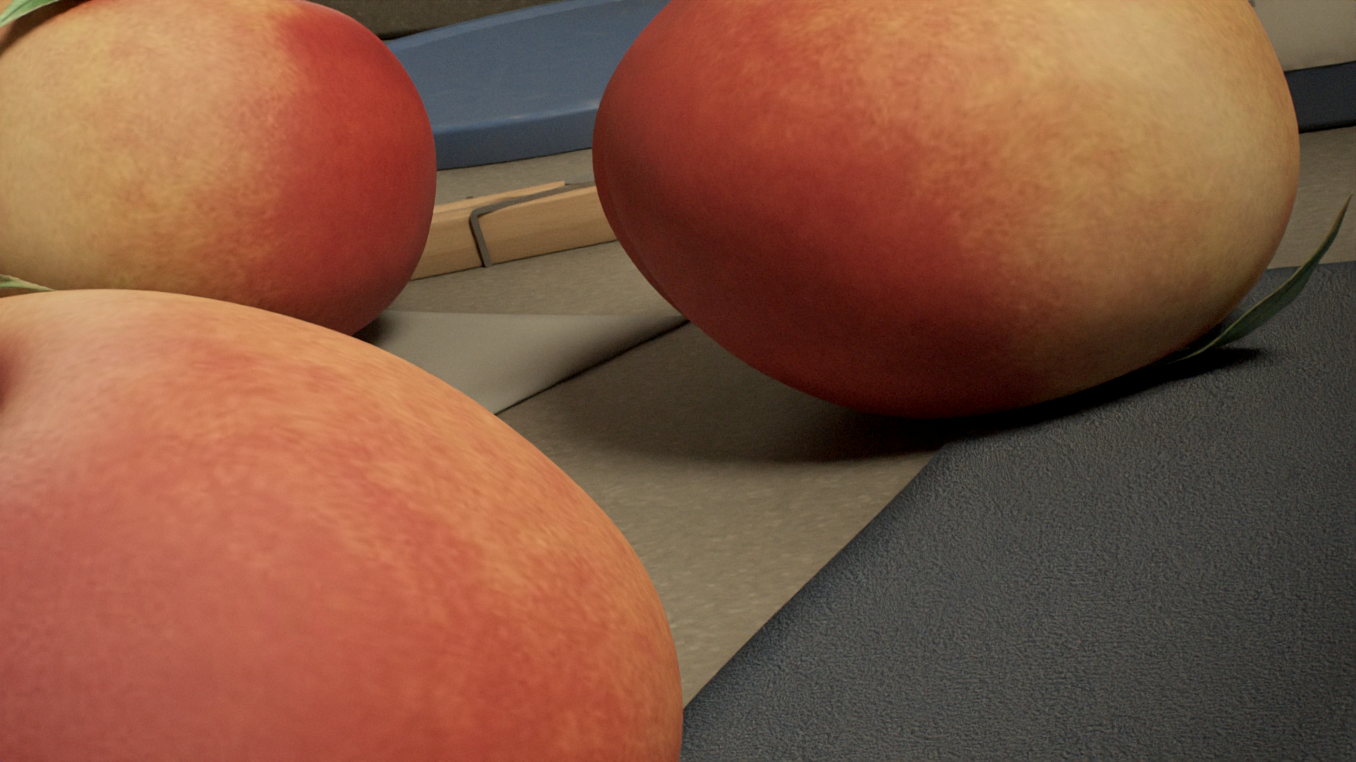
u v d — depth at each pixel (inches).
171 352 9.08
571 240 20.09
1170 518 13.28
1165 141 14.04
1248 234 14.49
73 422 8.78
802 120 14.08
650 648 9.17
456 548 8.74
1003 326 14.20
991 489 14.03
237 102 17.06
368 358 9.40
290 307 17.45
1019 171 13.90
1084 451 14.28
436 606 8.60
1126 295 14.23
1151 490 13.64
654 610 9.36
